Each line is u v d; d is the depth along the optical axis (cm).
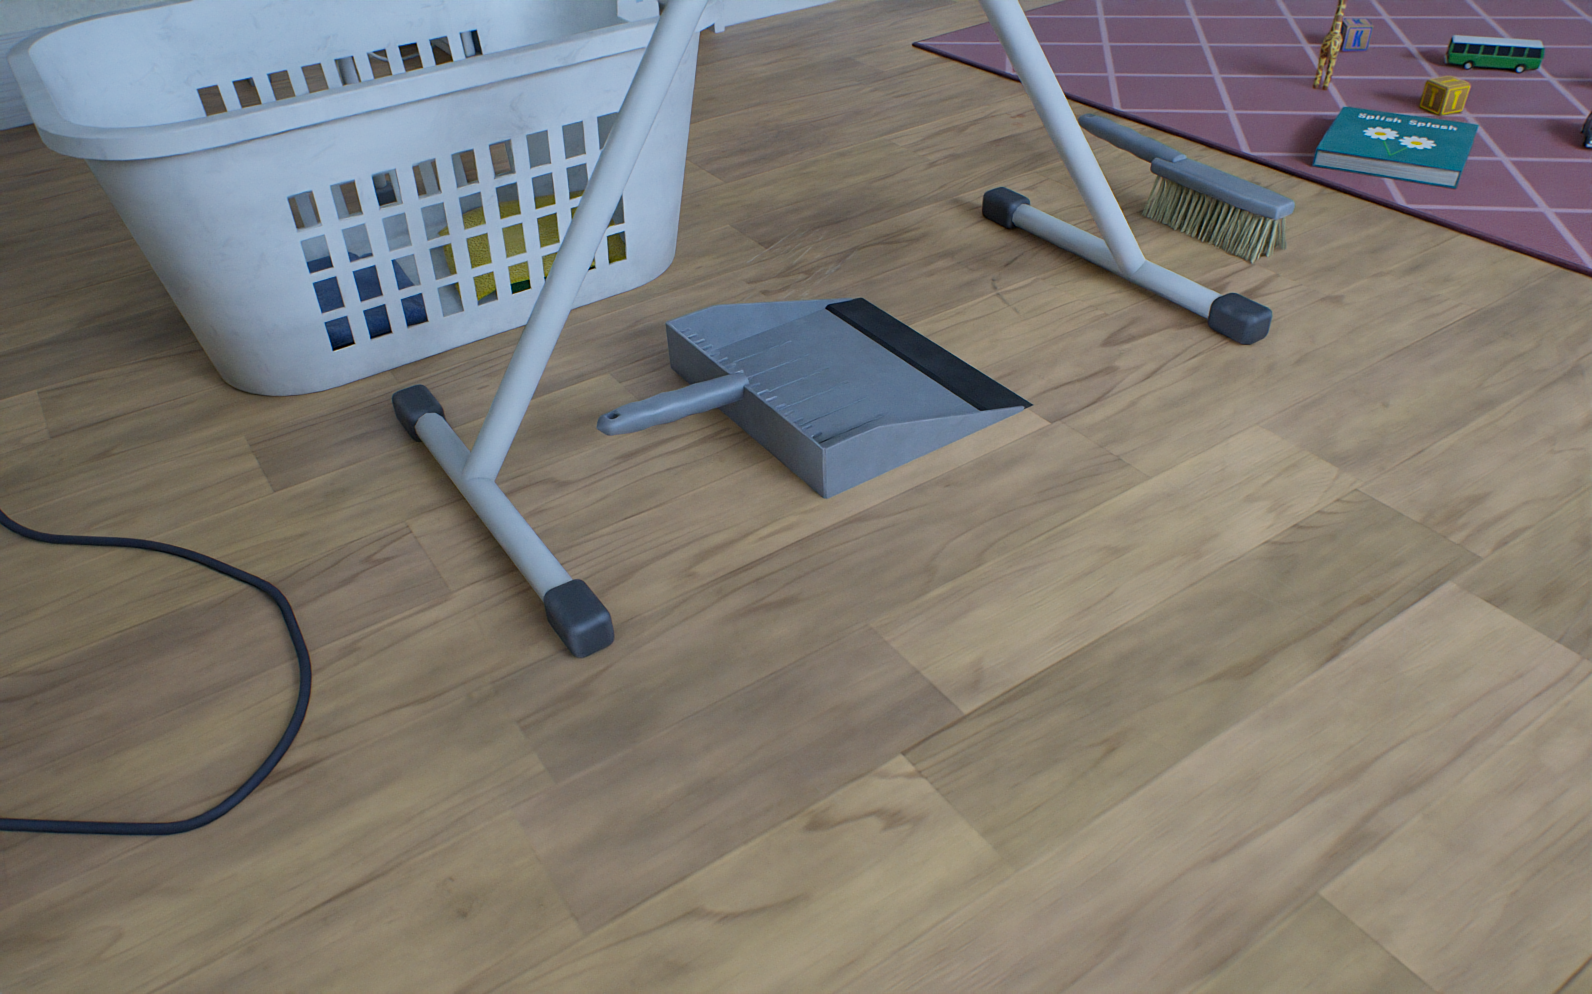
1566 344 102.4
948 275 117.6
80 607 83.1
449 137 96.3
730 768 69.2
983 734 70.4
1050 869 62.8
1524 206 123.1
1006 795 66.8
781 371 103.7
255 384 103.4
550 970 59.4
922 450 92.8
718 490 90.8
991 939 59.7
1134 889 61.6
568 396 102.6
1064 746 69.4
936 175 137.7
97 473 96.2
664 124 107.9
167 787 69.8
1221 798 66.0
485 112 96.8
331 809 68.0
